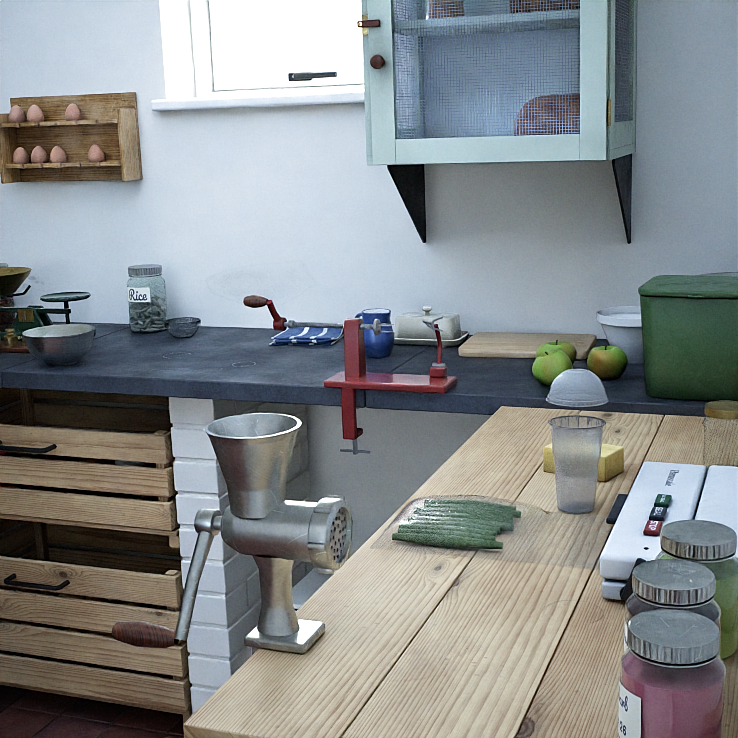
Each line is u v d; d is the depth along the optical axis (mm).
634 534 1359
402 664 1187
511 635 1242
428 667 1178
